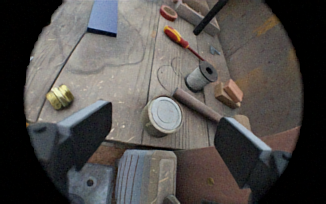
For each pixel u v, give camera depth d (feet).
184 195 0.514
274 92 1.223
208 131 1.110
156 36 1.329
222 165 0.403
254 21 1.638
